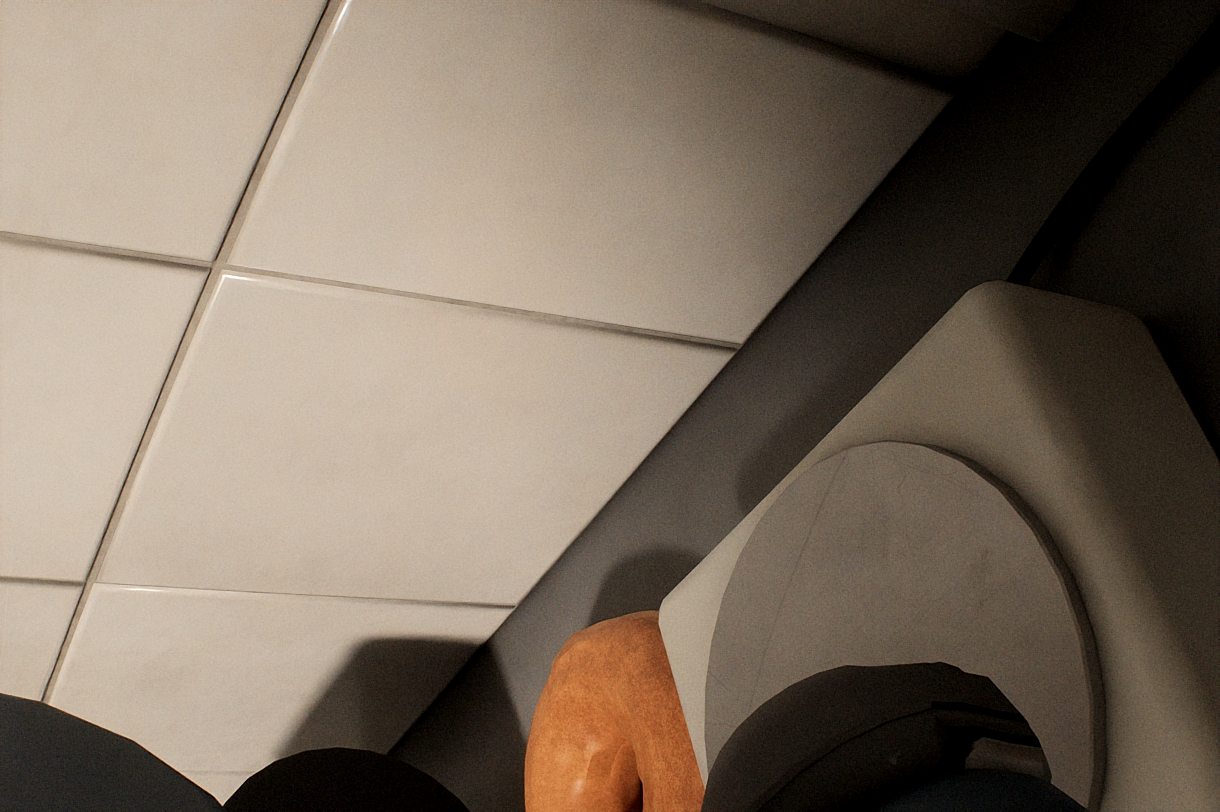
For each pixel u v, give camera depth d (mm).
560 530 465
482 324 367
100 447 372
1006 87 323
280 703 527
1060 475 234
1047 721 224
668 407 419
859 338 361
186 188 304
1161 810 206
